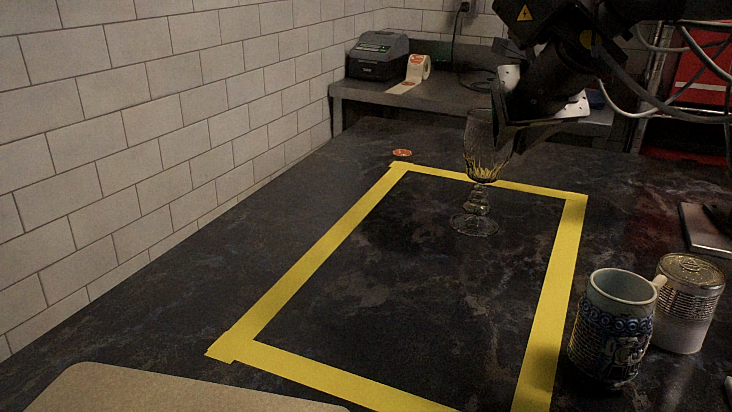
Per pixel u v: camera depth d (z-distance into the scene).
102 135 0.996
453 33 1.815
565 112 0.619
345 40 1.777
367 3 1.867
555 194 1.124
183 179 1.214
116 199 1.057
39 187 0.908
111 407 0.590
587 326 0.606
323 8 1.608
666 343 0.693
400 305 0.768
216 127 1.279
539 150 1.364
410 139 1.420
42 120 0.888
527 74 0.597
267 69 1.416
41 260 0.941
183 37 1.125
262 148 1.472
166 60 1.097
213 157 1.292
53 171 0.924
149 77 1.066
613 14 0.543
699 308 0.659
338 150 1.333
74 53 0.914
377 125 1.522
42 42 0.862
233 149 1.356
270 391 0.618
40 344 0.683
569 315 0.758
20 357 0.663
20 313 0.928
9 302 0.906
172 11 1.085
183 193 1.224
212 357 0.666
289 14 1.454
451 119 2.103
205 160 1.268
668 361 0.681
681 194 1.139
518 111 0.611
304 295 0.785
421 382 0.636
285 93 1.518
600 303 0.587
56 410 0.586
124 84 1.016
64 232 0.969
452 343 0.699
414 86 1.723
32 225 0.911
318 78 1.668
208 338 0.697
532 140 0.703
